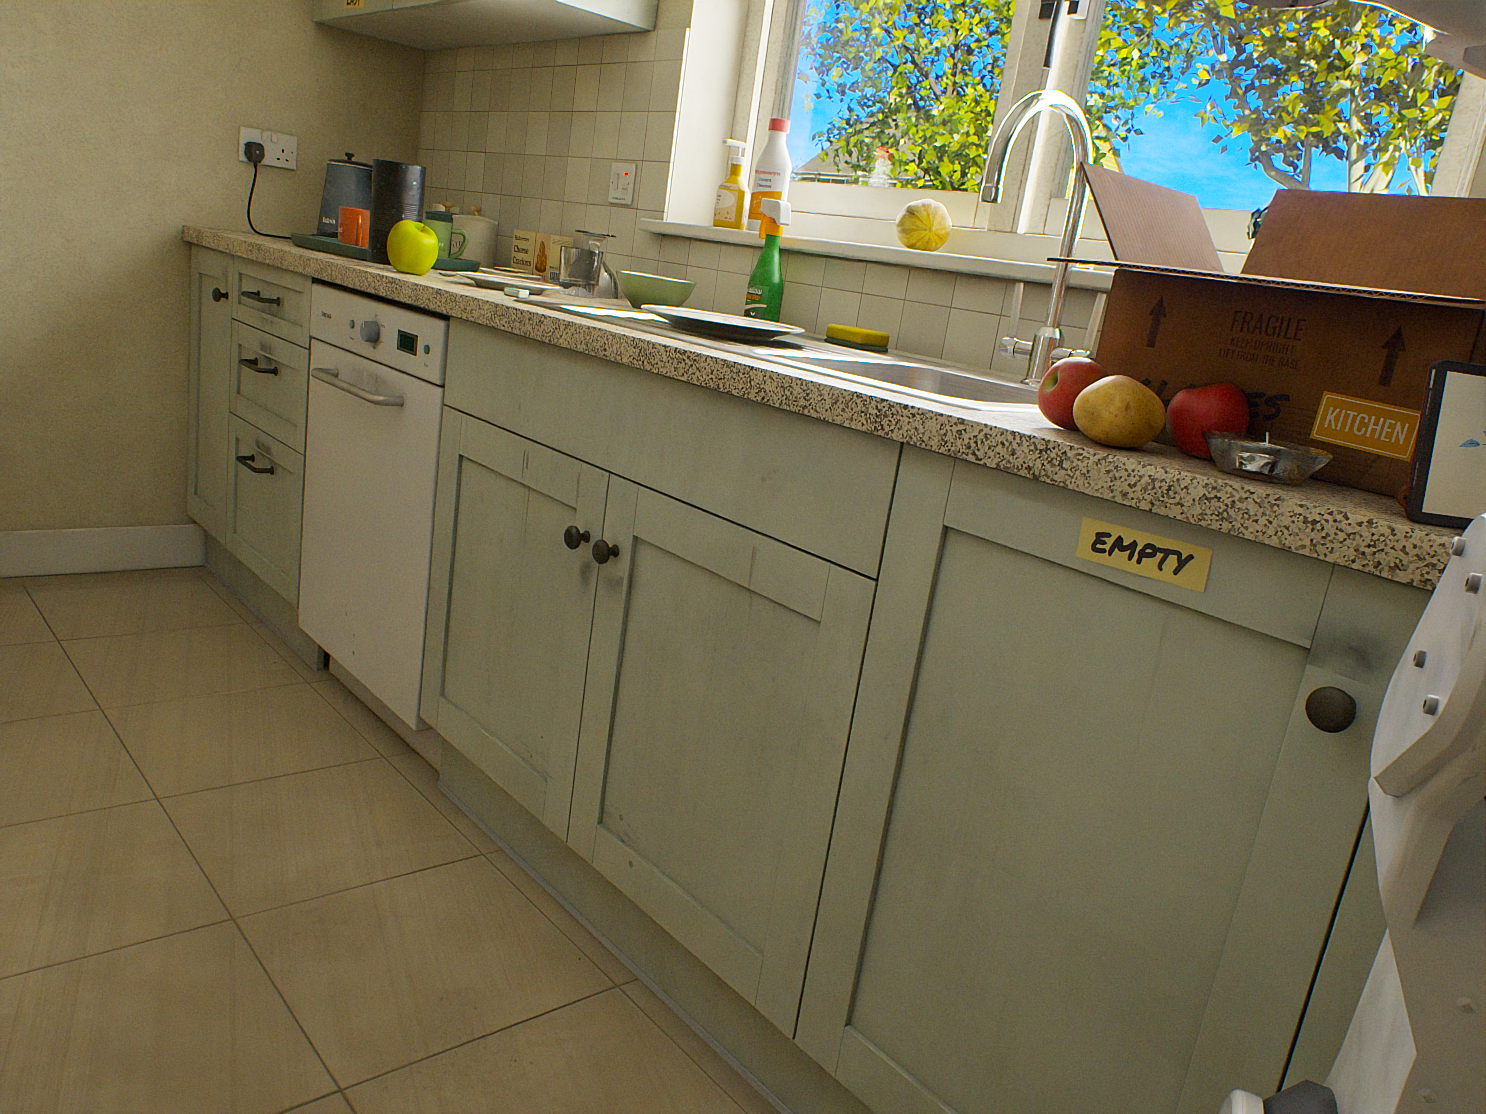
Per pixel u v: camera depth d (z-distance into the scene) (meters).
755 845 1.360
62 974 1.469
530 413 1.675
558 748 1.674
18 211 2.623
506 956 1.640
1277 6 0.630
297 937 1.613
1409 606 0.796
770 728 1.326
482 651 1.850
